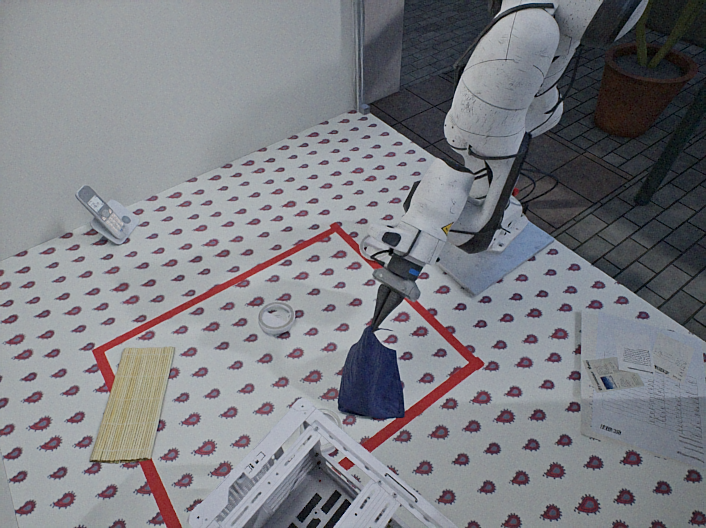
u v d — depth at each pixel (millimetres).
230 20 1169
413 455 846
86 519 795
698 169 2457
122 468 848
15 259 1199
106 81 1083
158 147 1264
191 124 1281
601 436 857
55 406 931
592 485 804
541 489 802
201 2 1101
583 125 2758
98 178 1217
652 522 764
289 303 1079
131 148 1220
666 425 866
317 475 820
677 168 2468
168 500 810
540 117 881
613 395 907
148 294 1109
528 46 573
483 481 814
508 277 1107
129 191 1294
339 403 898
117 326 1052
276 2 1211
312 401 920
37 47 964
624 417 878
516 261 1120
